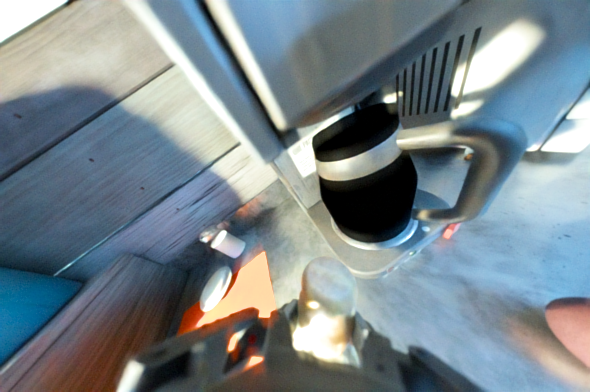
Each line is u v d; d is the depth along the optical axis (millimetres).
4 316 206
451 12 66
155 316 328
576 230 140
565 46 142
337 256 220
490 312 132
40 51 203
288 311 90
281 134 59
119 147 281
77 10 201
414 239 181
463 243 177
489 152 84
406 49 66
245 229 492
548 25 143
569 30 137
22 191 256
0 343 195
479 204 110
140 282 345
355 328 91
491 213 184
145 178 321
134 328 288
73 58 216
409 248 177
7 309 211
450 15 66
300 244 316
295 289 247
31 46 199
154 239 393
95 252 349
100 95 242
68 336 225
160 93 269
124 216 338
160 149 308
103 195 305
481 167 92
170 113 288
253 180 431
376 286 191
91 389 212
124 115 264
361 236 195
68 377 204
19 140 230
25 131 229
